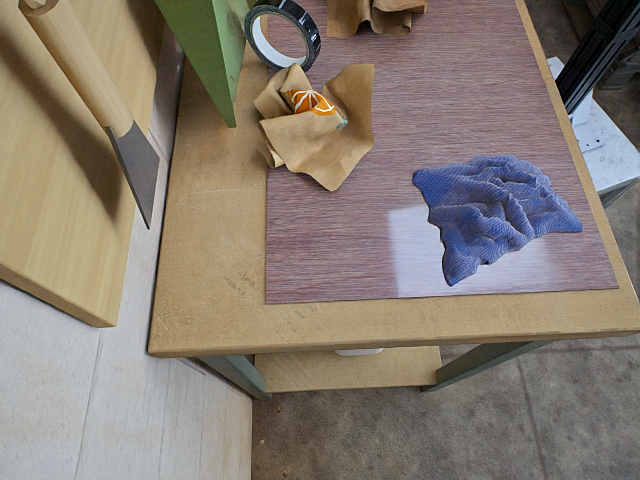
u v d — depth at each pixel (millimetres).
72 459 342
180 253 544
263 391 1118
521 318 510
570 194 581
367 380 1157
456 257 522
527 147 614
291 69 610
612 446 1262
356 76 573
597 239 552
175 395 598
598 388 1333
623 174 1112
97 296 349
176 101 658
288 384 1152
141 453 475
